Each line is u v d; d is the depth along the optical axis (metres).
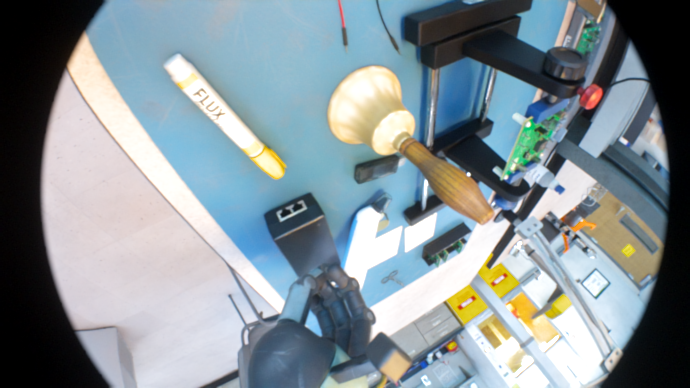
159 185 0.218
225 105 0.190
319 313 0.280
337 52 0.217
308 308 0.235
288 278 0.422
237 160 0.239
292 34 0.190
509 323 1.253
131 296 1.378
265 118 0.225
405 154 0.219
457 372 3.232
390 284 0.696
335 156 0.294
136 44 0.146
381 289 0.688
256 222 0.303
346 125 0.249
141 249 1.215
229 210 0.272
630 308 3.366
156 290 1.449
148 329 1.649
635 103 0.500
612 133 0.514
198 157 0.218
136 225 1.120
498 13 0.233
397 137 0.224
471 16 0.222
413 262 0.667
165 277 1.418
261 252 0.344
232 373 2.934
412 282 0.787
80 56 0.131
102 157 0.868
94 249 1.075
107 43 0.136
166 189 0.223
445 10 0.214
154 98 0.172
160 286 1.444
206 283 1.629
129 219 1.083
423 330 3.038
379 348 0.157
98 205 0.967
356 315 0.252
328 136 0.271
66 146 0.769
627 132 0.628
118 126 0.172
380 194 0.389
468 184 0.179
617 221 3.505
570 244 4.167
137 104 0.168
